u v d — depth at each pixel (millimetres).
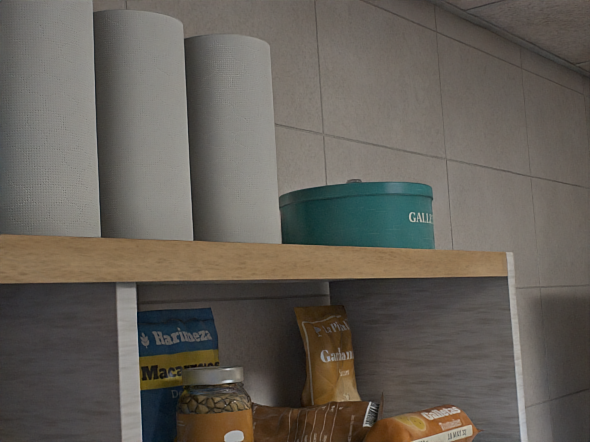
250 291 1238
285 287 1300
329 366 1209
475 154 1837
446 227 1706
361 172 1491
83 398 686
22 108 733
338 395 1224
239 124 937
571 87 2322
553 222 2130
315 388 1202
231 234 923
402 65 1637
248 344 1223
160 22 865
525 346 1932
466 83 1838
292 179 1340
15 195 726
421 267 1009
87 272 636
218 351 1062
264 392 1239
